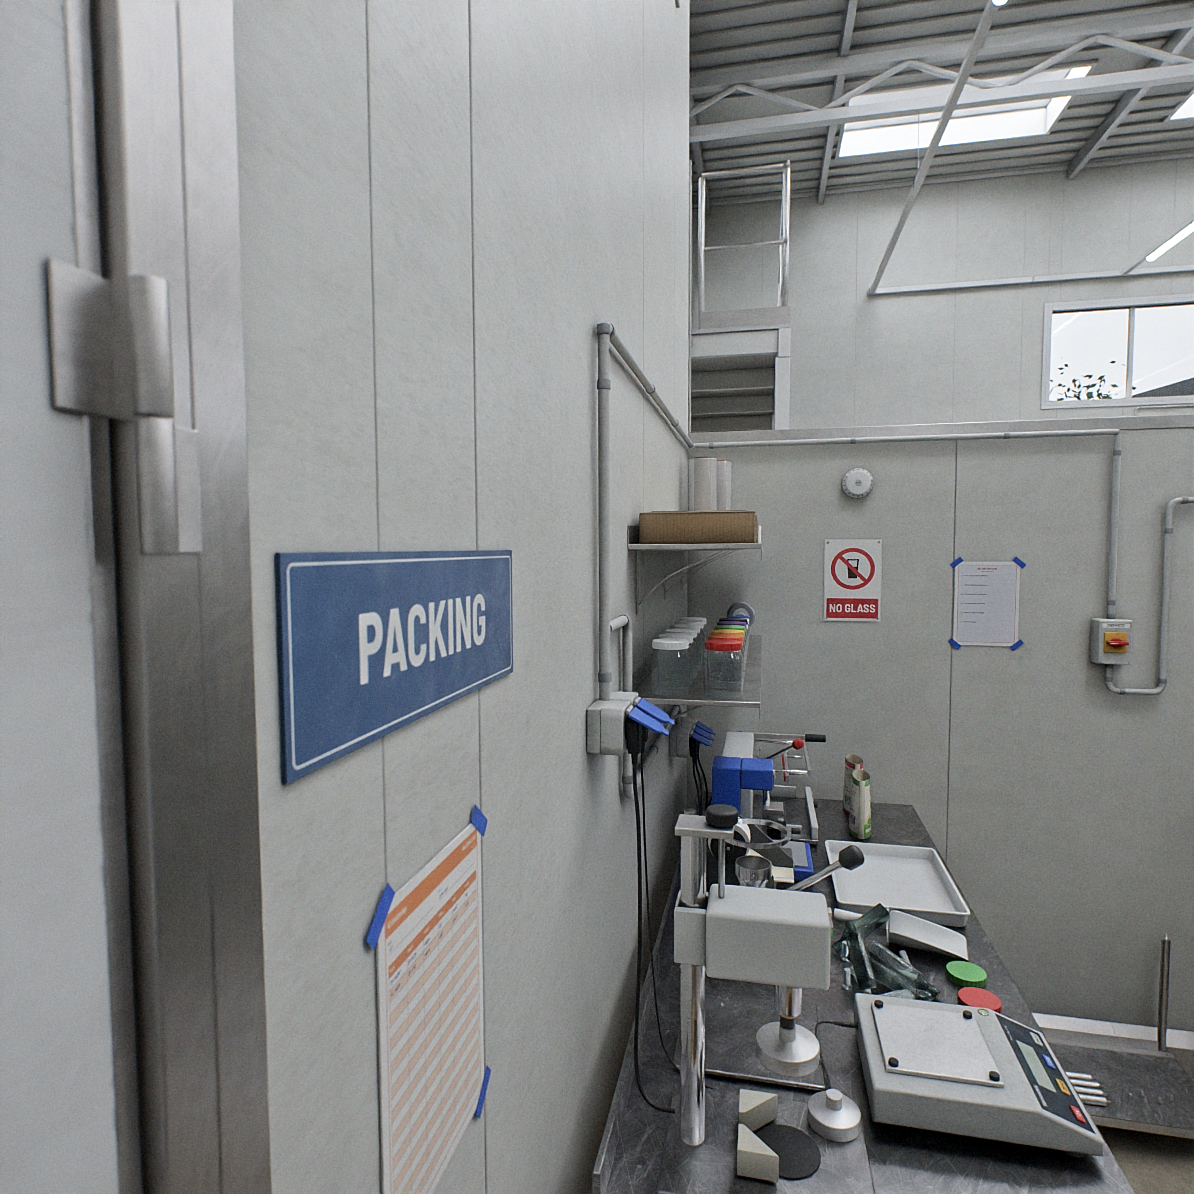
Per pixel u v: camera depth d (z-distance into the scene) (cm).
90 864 32.6
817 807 256.0
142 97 33.4
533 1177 97.2
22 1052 29.6
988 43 650.4
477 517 76.3
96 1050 32.9
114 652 33.5
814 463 273.7
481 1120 78.8
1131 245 895.5
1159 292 892.2
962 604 265.5
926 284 946.7
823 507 274.0
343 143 51.4
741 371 653.9
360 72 53.5
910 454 266.5
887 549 270.1
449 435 69.2
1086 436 254.1
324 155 49.3
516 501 88.0
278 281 44.7
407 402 61.0
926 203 941.0
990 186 924.3
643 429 179.5
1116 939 261.6
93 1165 32.9
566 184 108.6
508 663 84.6
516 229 87.1
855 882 205.5
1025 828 265.8
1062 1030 257.4
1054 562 258.6
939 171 916.8
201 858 37.4
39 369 30.1
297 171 46.4
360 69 53.5
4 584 28.8
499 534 82.5
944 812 271.4
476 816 75.6
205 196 37.2
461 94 71.1
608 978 144.1
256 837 41.4
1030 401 929.3
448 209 68.5
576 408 115.6
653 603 198.3
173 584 35.4
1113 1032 260.9
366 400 54.7
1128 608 254.5
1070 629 258.8
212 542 37.9
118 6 32.2
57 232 30.8
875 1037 129.7
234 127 39.2
